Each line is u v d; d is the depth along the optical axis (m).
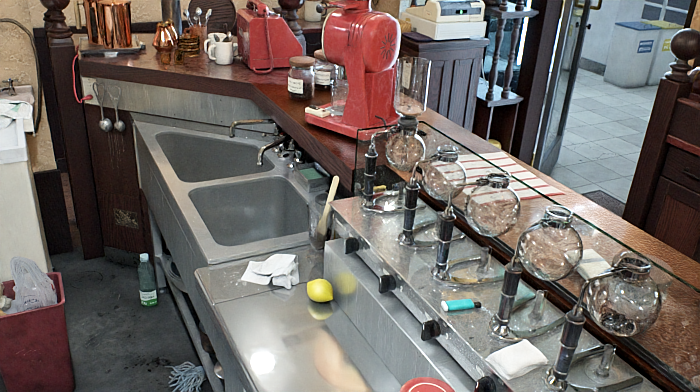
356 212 1.546
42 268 2.340
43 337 2.138
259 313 1.515
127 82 2.621
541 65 3.474
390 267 1.354
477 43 3.309
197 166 2.540
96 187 2.920
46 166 2.930
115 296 2.844
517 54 5.590
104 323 2.670
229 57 2.629
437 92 3.350
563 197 1.653
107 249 3.059
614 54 6.445
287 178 2.162
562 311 1.230
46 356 2.179
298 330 1.465
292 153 2.217
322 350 1.407
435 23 3.206
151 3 3.780
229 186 2.118
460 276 1.315
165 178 2.113
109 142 2.785
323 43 1.914
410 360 1.264
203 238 1.778
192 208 1.934
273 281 1.613
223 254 1.709
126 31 2.687
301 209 2.080
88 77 2.661
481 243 1.435
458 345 1.160
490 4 3.361
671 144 2.354
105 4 2.603
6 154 2.106
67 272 2.992
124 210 2.930
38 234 2.280
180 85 2.522
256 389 1.292
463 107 3.478
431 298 1.239
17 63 2.684
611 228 1.512
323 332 1.464
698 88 2.301
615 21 6.562
